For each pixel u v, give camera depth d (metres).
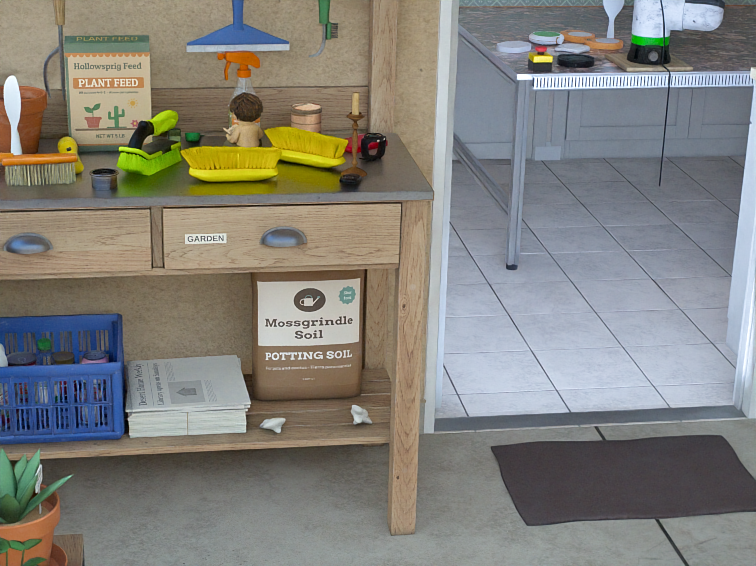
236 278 3.858
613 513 3.683
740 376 4.257
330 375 3.717
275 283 3.620
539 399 4.329
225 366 3.732
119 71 3.429
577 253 5.557
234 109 3.442
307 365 3.700
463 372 4.500
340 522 3.631
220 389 3.602
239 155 3.260
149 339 3.882
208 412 3.525
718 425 4.193
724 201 6.228
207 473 3.853
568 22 6.036
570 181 6.452
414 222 3.297
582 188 6.357
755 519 3.693
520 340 4.747
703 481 3.862
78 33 3.576
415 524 3.630
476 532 3.601
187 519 3.627
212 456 3.943
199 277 3.842
